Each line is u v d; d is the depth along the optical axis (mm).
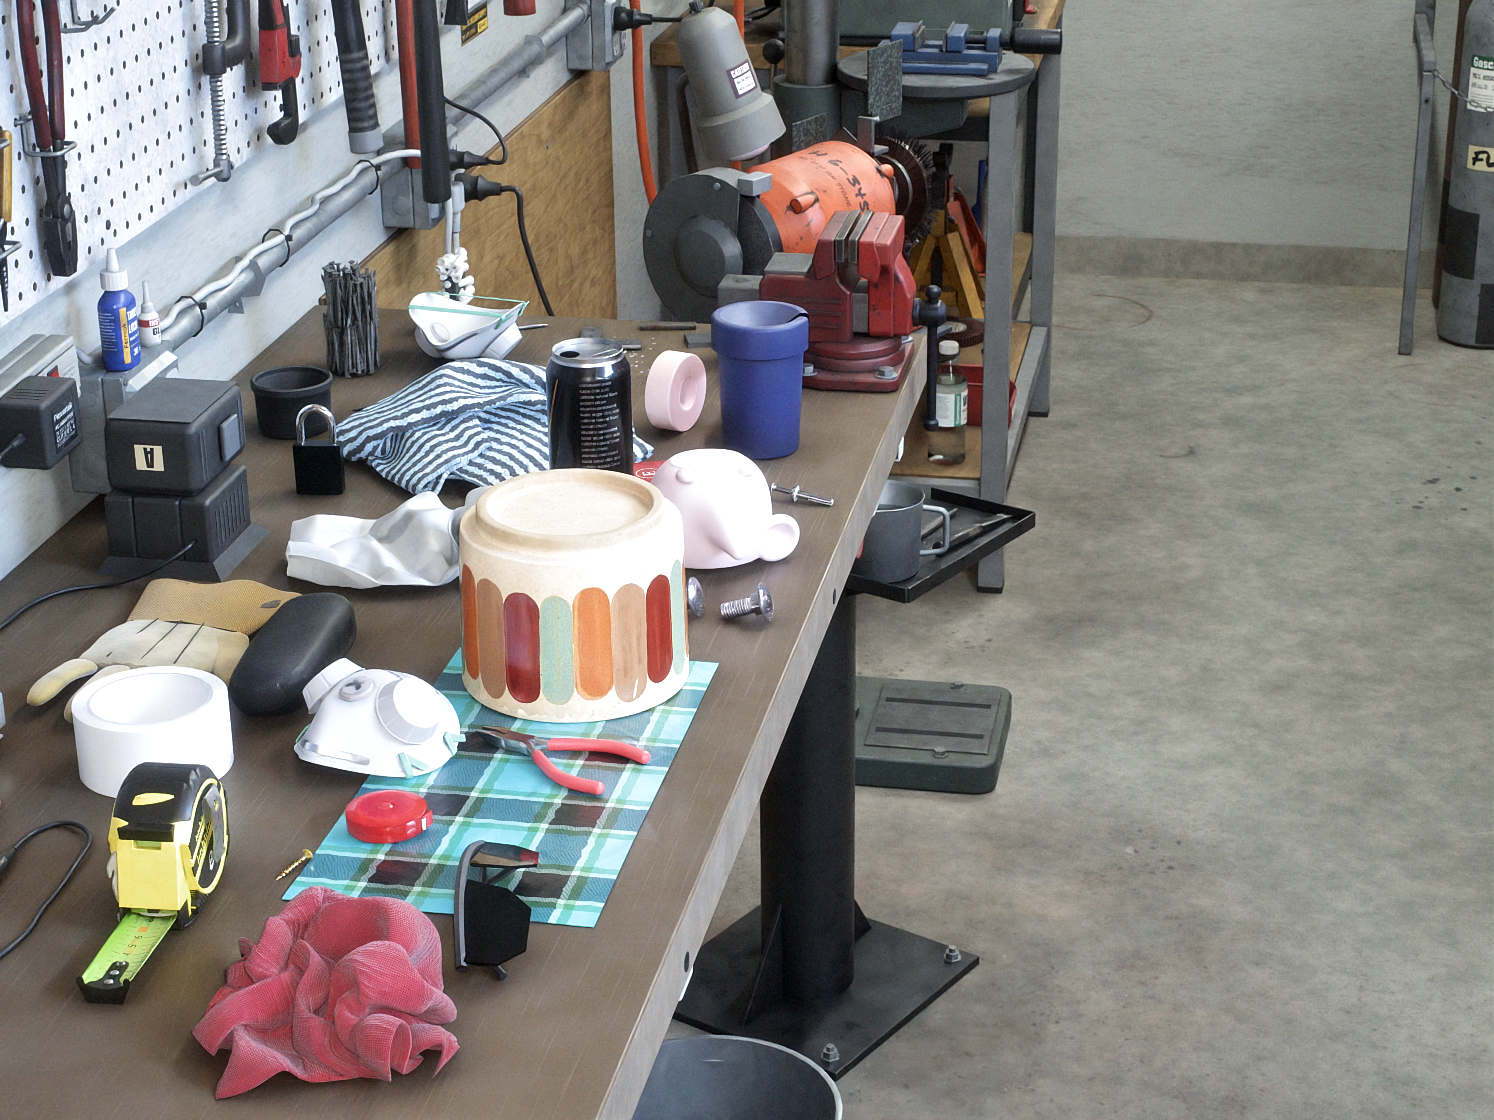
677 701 1848
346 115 2786
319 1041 1421
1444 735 3914
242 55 2354
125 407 2053
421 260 3028
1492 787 3761
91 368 2161
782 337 2243
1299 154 5916
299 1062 1431
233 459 2107
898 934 3382
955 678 4111
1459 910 3448
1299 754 3862
